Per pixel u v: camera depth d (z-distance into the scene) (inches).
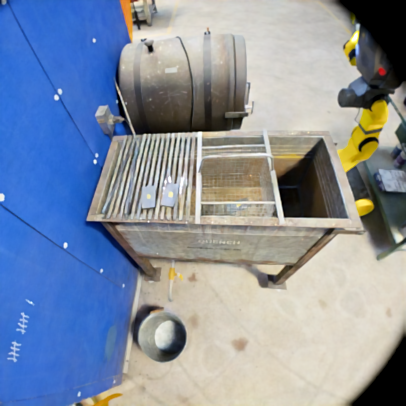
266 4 170.16
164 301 67.61
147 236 41.12
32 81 27.17
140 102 49.22
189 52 44.82
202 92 46.12
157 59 45.97
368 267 62.34
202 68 44.39
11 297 25.11
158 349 59.91
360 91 43.75
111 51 49.35
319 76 110.18
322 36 132.36
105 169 39.97
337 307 58.86
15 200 25.70
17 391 24.36
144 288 70.45
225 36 45.09
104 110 43.88
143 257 51.63
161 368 58.71
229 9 171.29
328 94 102.21
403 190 60.88
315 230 32.36
